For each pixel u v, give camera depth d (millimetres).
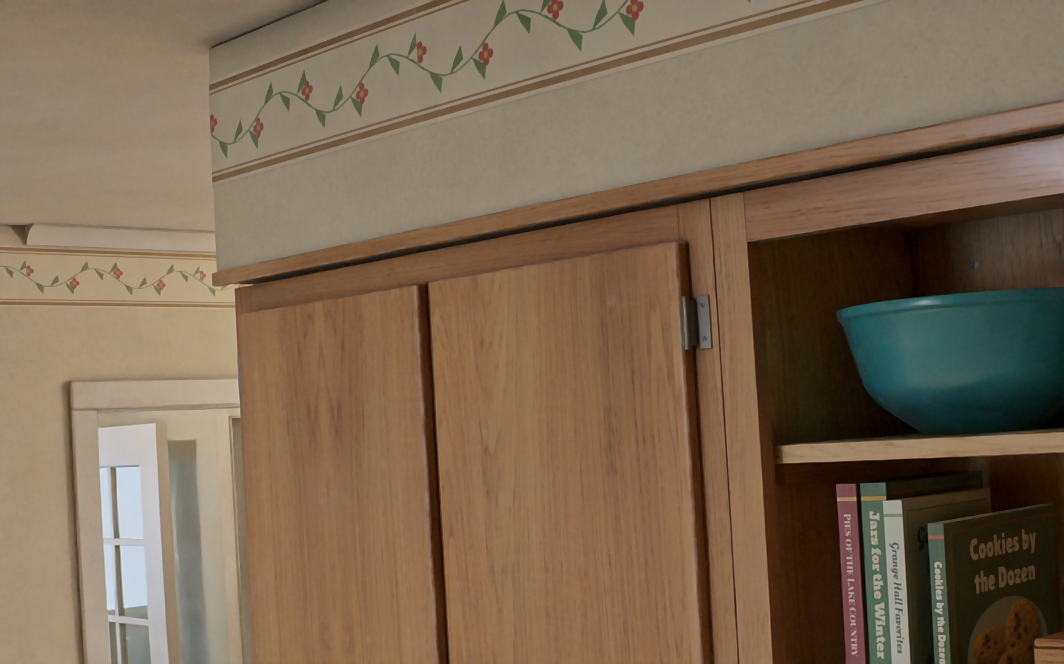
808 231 1298
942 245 1542
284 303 1841
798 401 1414
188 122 2357
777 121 1290
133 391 3417
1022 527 1356
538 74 1494
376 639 1691
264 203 1827
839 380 1462
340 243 1720
